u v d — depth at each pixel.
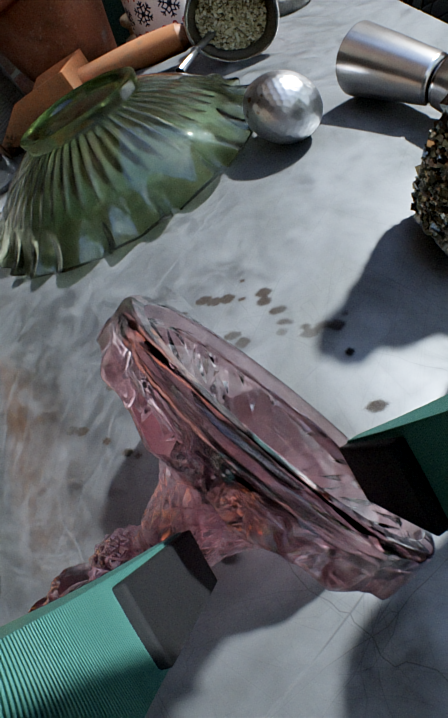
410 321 0.116
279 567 0.100
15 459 0.153
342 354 0.120
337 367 0.119
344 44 0.141
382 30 0.133
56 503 0.136
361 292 0.127
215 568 0.106
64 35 0.295
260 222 0.158
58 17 0.280
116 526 0.123
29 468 0.148
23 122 0.292
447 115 0.077
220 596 0.102
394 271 0.125
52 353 0.171
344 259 0.135
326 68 0.205
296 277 0.139
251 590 0.099
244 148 0.187
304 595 0.094
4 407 0.170
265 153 0.178
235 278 0.149
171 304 0.156
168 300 0.157
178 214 0.180
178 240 0.171
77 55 0.282
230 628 0.096
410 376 0.109
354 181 0.149
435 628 0.076
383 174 0.145
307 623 0.090
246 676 0.087
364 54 0.138
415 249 0.125
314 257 0.140
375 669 0.077
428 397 0.104
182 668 0.094
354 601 0.088
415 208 0.112
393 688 0.073
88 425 0.146
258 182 0.170
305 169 0.163
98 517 0.127
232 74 0.243
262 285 0.143
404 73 0.132
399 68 0.132
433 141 0.090
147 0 0.269
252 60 0.247
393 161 0.147
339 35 0.228
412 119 0.155
